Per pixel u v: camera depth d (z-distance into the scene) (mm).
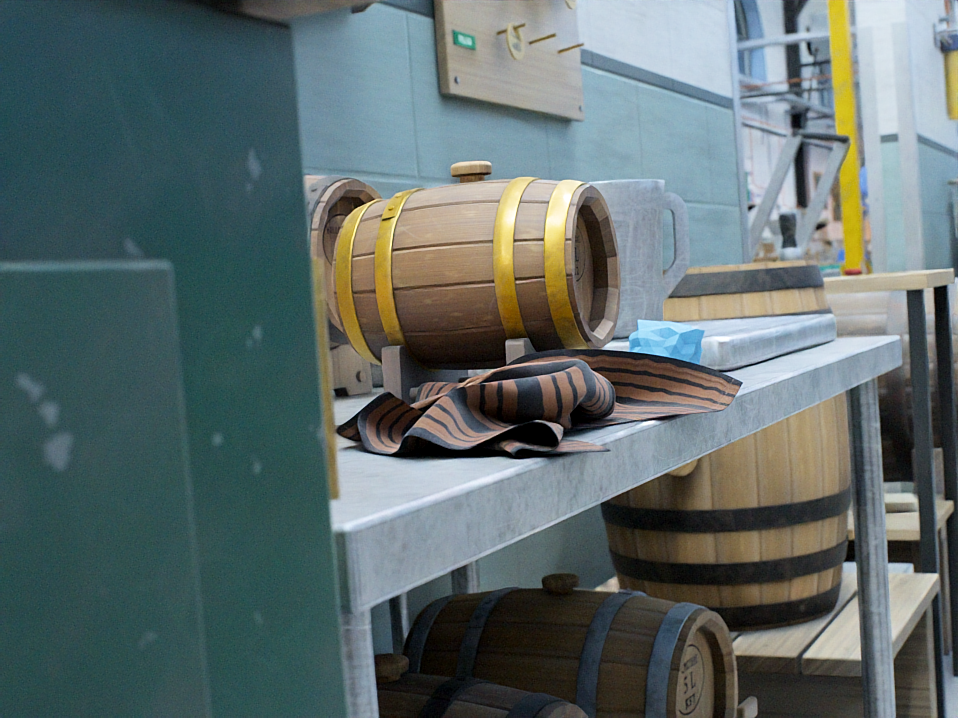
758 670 1778
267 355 374
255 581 365
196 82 352
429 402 810
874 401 1562
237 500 359
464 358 960
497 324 927
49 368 297
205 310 351
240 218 366
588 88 2454
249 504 364
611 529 2003
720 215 3140
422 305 938
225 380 357
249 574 362
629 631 1327
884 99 4422
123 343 318
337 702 397
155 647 323
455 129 1987
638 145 2672
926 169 4606
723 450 1857
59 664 295
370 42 1784
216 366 354
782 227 2491
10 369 287
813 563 1900
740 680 1810
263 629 367
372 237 960
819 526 1900
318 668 389
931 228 4640
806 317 1515
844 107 6393
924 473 2202
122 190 325
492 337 935
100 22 320
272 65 382
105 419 312
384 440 788
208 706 340
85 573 304
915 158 4391
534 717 1059
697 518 1873
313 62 1662
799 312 1890
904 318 2690
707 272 1875
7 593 283
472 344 944
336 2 403
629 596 1381
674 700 1279
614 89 2570
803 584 1900
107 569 310
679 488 1880
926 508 2205
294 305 387
